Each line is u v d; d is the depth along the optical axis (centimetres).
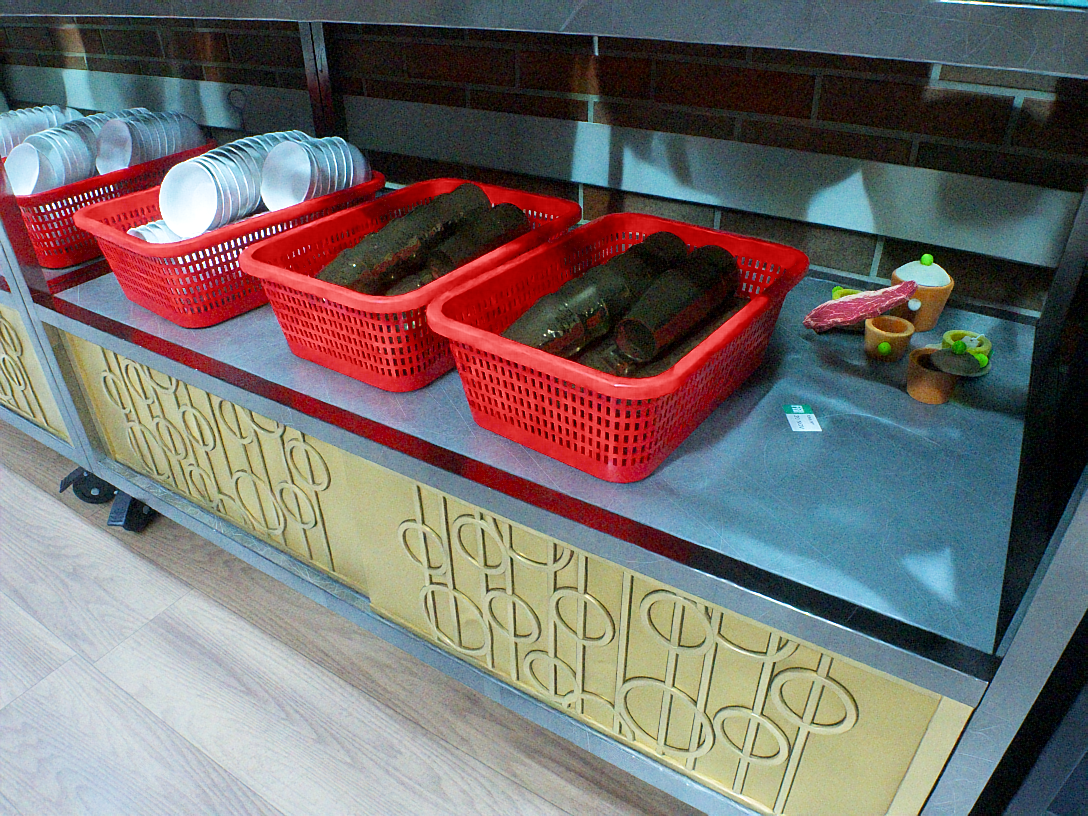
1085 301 96.4
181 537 126.9
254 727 96.2
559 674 80.1
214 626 110.5
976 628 54.9
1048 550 46.2
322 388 85.0
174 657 105.6
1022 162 93.0
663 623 67.4
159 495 115.3
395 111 140.6
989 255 100.5
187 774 90.5
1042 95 88.8
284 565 102.5
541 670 81.6
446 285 77.7
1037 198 92.5
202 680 102.3
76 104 196.7
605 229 93.5
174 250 88.2
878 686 57.5
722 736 69.9
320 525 95.2
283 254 90.1
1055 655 47.0
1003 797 58.8
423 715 97.8
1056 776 52.9
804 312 100.2
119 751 93.0
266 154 106.6
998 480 69.6
